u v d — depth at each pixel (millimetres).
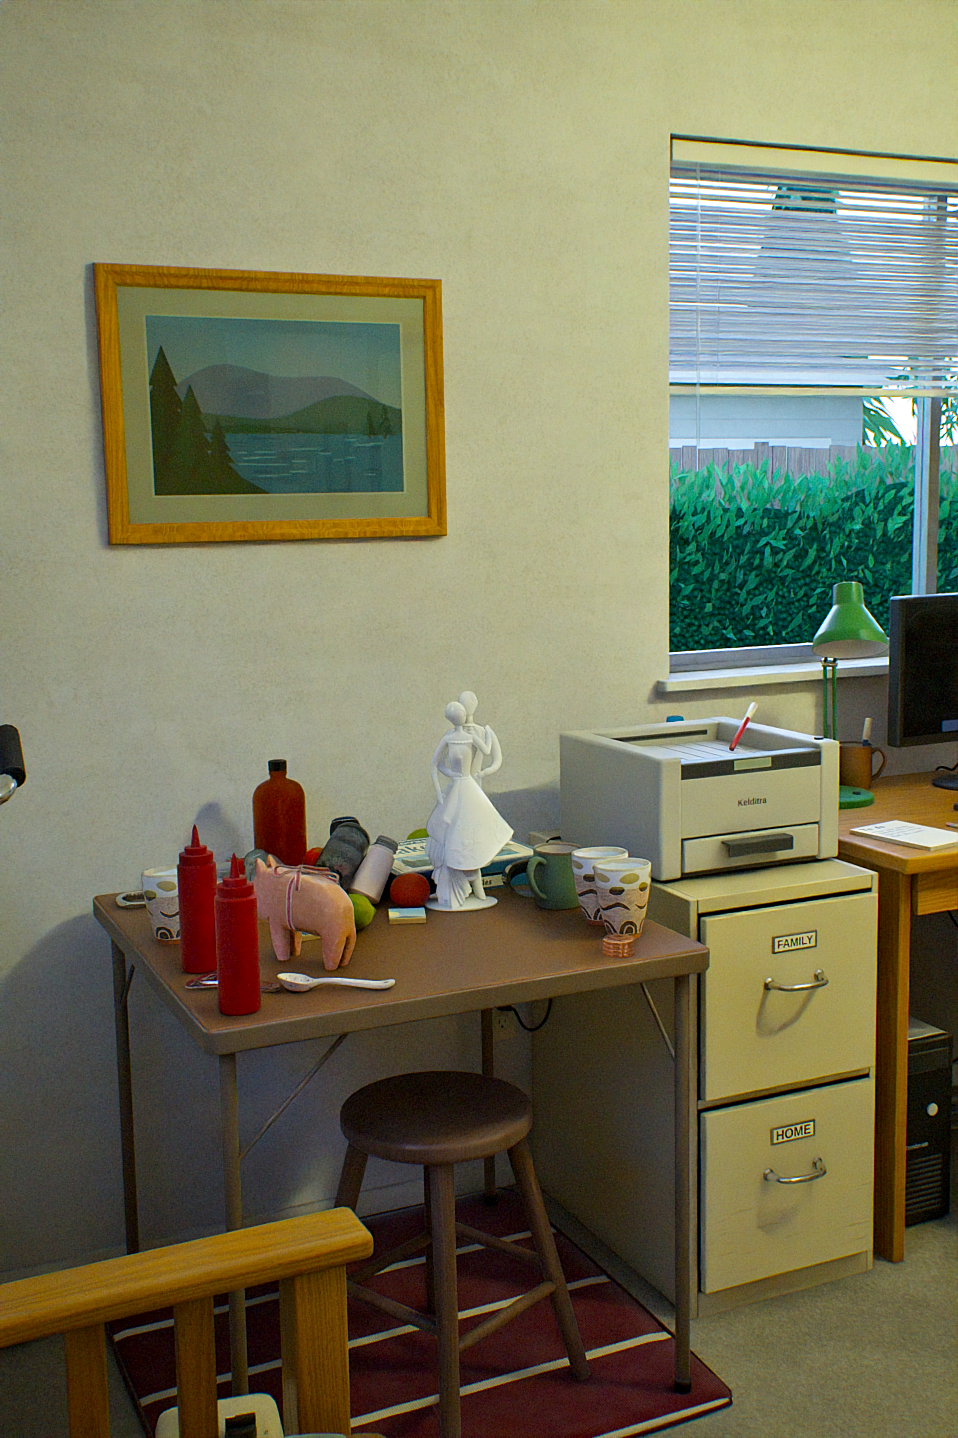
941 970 3481
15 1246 2663
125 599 2603
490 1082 2392
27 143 2451
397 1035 2922
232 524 2652
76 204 2493
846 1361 2429
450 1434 2147
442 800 2441
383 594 2799
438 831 2434
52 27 2446
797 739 2707
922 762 3383
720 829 2582
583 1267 2717
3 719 2543
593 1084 2804
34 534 2528
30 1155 2654
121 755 2633
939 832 2732
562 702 2984
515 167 2805
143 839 2668
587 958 2188
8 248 2458
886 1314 2564
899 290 3241
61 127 2469
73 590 2565
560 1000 2901
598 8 2835
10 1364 2468
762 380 3141
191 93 2548
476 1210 2938
